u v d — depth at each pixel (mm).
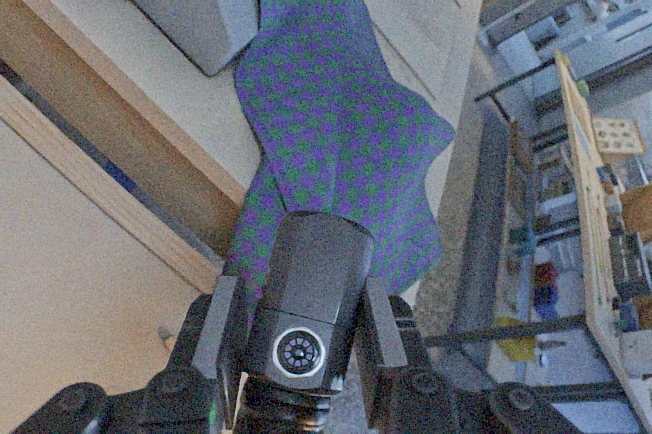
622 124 2581
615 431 3778
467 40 841
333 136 355
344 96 401
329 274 102
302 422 92
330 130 354
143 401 67
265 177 320
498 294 2068
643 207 2178
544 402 69
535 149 3343
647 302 1823
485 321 2291
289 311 98
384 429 79
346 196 368
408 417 67
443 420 67
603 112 3984
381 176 376
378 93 397
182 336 92
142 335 321
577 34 5875
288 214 111
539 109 4840
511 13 3859
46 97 378
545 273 2479
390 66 544
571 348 3297
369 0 559
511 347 1887
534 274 2533
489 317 2339
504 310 2067
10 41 333
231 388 88
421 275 441
